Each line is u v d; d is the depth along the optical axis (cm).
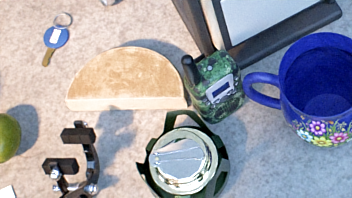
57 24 110.2
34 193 101.5
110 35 108.9
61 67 107.7
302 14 106.0
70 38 109.3
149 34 108.5
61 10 111.0
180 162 95.4
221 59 94.7
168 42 107.9
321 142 94.8
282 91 90.7
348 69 99.6
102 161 102.3
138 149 102.6
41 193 101.4
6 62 108.7
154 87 102.4
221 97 97.7
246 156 101.1
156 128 103.4
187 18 107.1
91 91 102.7
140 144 102.8
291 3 97.7
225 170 96.7
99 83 103.1
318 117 89.3
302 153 100.6
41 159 103.1
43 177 102.2
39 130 104.6
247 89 96.5
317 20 105.5
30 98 106.4
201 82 93.8
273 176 99.8
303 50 94.6
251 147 101.5
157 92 102.1
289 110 93.2
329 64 100.0
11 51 109.2
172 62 106.7
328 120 90.6
